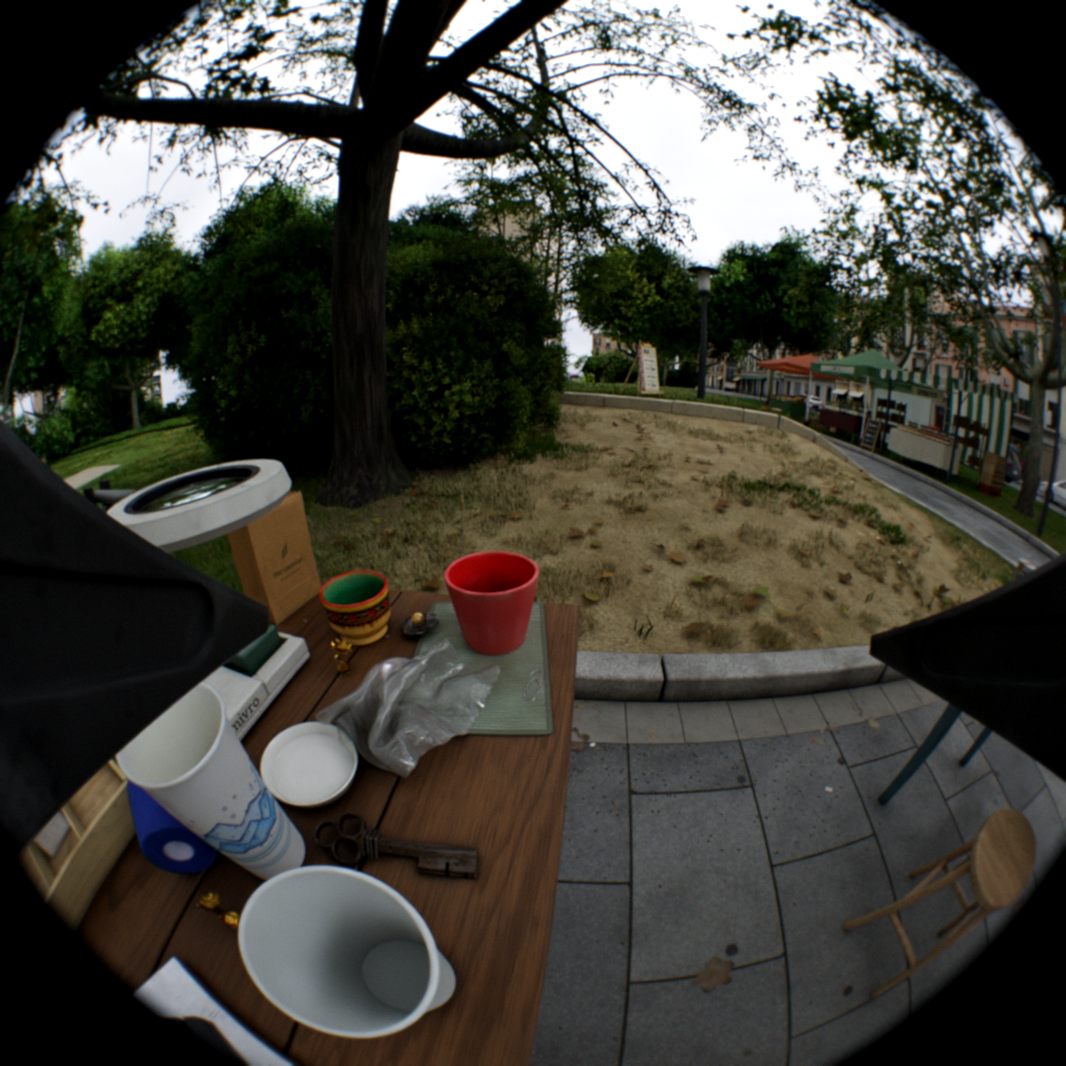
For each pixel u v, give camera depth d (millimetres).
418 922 94
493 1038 79
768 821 793
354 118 1498
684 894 638
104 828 98
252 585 480
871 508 2430
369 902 121
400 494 2817
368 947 130
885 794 694
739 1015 244
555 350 4368
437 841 235
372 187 1871
